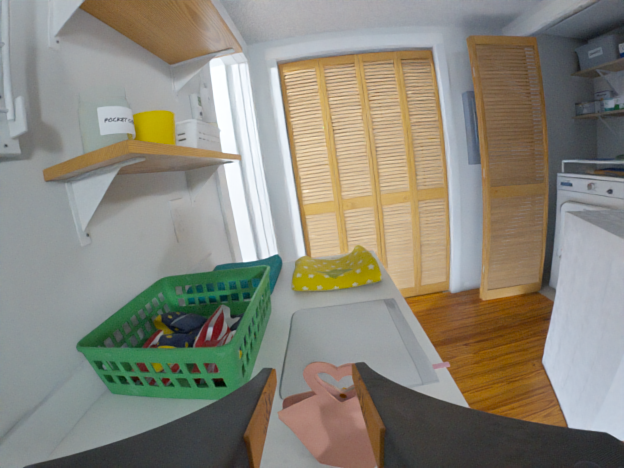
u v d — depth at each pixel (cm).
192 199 78.0
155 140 42.6
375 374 7.8
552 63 169.5
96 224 39.8
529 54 145.0
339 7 140.0
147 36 49.6
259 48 175.4
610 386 60.3
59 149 32.3
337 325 45.9
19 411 20.2
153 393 31.8
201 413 5.5
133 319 44.9
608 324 66.9
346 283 59.1
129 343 39.9
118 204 46.1
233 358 29.6
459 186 197.3
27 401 21.6
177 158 44.2
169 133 44.6
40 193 28.8
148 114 40.7
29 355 23.8
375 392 6.5
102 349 28.6
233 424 5.1
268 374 8.3
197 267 74.3
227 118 169.4
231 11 127.5
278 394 32.6
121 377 35.6
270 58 175.8
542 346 133.0
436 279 221.4
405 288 223.1
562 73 171.0
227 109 167.8
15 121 22.2
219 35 58.3
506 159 167.8
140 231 52.4
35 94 27.1
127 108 33.5
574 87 173.2
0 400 18.4
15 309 23.2
